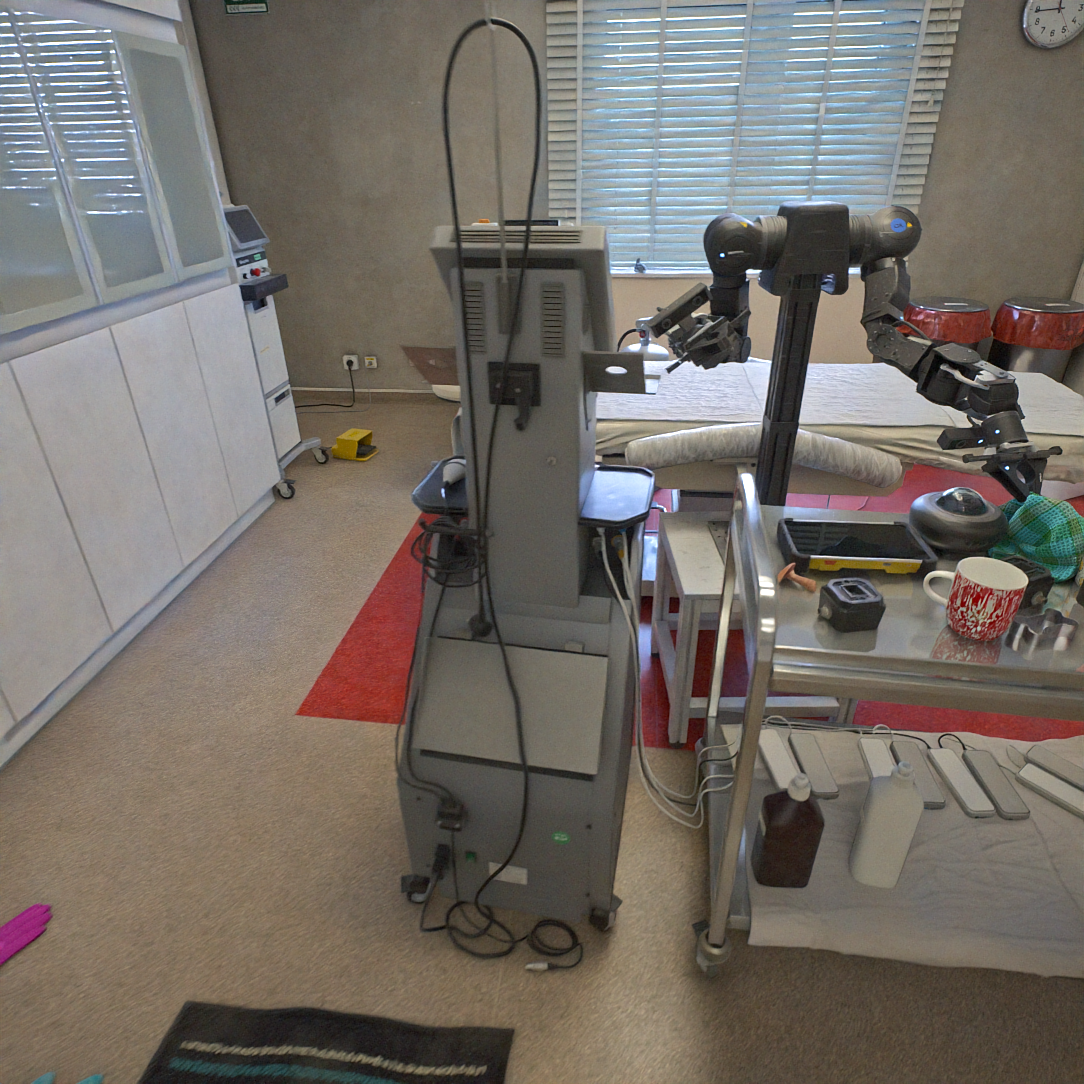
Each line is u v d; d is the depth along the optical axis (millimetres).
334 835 1592
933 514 1171
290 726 1896
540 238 993
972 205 3447
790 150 3364
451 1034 1223
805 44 3158
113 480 2059
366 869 1515
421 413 4123
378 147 3638
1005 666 893
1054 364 3380
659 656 2114
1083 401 2003
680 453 1813
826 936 1162
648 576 2338
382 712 1937
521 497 1184
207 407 2502
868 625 1002
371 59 3454
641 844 1557
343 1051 1203
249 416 2781
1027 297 3494
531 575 1255
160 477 2266
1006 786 1390
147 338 2177
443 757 1261
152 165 2163
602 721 1198
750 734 995
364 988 1300
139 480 2169
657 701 1956
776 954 1341
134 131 2079
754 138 3366
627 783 1599
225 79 3572
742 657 2117
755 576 978
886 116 3256
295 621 2320
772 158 3394
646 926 1394
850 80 3199
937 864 1259
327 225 3854
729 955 1341
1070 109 3220
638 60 3261
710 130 3368
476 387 1107
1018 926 1155
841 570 1149
